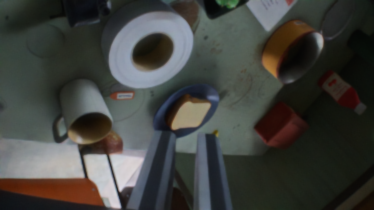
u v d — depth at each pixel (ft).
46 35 1.279
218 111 2.554
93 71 1.581
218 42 1.918
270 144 3.071
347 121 3.268
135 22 1.293
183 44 1.545
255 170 4.126
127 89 1.816
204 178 0.253
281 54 2.058
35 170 5.351
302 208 3.485
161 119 2.155
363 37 2.728
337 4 2.258
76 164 5.880
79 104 1.400
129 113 1.988
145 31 1.358
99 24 1.390
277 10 1.905
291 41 2.005
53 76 1.463
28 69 1.351
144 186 0.235
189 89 2.044
